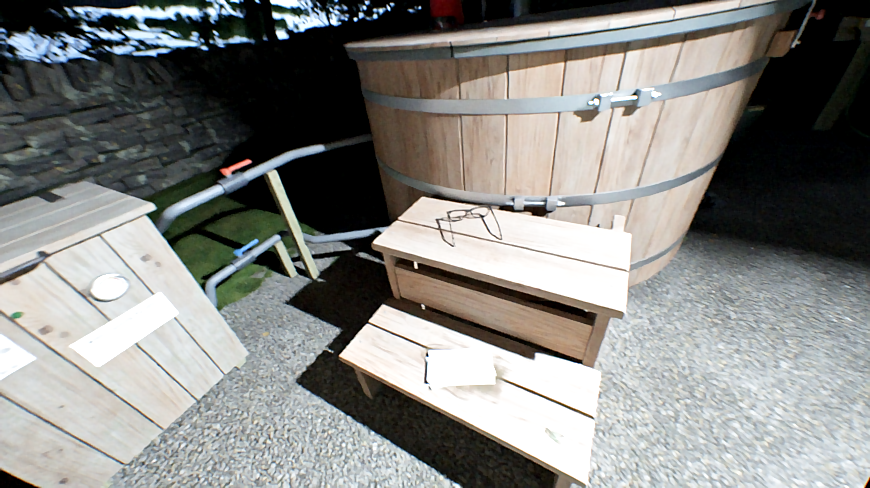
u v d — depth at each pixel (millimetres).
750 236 1517
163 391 999
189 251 1991
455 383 816
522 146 921
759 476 801
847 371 979
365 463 915
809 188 1786
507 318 881
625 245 818
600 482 819
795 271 1316
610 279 727
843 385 949
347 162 2974
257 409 1088
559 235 885
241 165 1189
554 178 955
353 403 1067
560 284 733
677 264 1419
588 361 810
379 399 1068
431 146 1063
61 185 2461
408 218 1054
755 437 866
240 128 3509
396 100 1065
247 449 986
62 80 2418
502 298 850
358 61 1225
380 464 909
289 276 1654
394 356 913
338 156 3145
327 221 2106
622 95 806
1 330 701
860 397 917
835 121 2313
